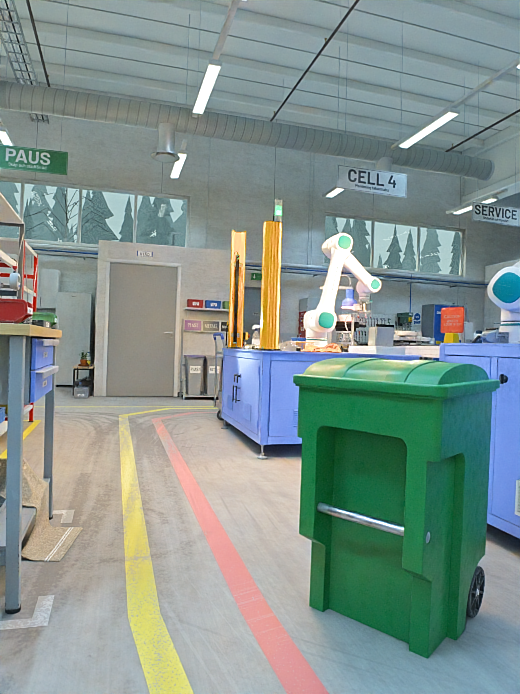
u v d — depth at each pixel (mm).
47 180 9215
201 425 5106
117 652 1309
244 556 1957
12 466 1470
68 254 9107
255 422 3791
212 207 10110
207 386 7500
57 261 9287
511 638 1419
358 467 1513
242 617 1509
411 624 1352
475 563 1513
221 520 2356
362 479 1503
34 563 1819
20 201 9169
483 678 1238
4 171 9001
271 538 2152
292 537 2171
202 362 7453
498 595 1680
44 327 1768
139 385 7602
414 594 1349
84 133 9388
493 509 2132
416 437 1283
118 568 1811
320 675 1243
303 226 10676
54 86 9220
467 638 1419
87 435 4352
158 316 7670
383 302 11248
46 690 1147
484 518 1567
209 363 7480
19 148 6253
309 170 10700
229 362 4711
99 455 3608
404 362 1450
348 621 1502
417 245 11622
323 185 10797
